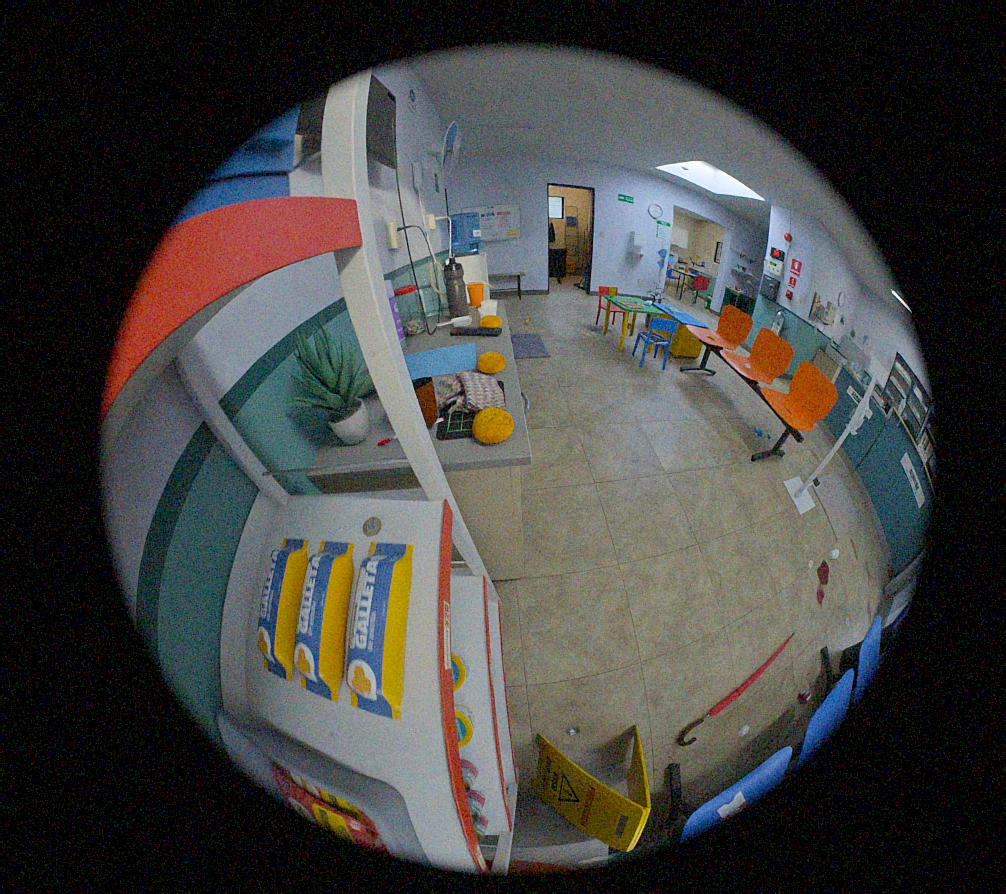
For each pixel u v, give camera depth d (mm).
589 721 604
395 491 336
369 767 92
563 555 1102
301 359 311
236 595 175
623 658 772
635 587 972
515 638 867
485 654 454
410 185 764
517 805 284
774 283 1756
